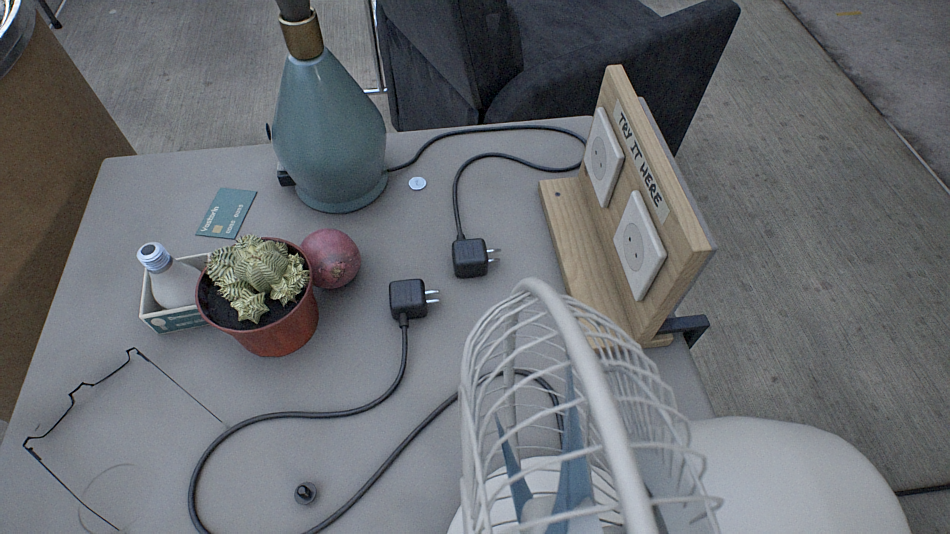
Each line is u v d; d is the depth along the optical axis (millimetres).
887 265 1559
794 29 2246
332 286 620
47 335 616
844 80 2050
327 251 596
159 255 550
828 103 1973
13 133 712
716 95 2002
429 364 594
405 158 779
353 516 506
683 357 598
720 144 1851
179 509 510
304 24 538
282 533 498
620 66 584
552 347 605
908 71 2080
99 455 539
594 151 627
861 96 1995
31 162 745
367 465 533
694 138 1869
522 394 574
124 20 2304
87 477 527
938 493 1204
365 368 592
